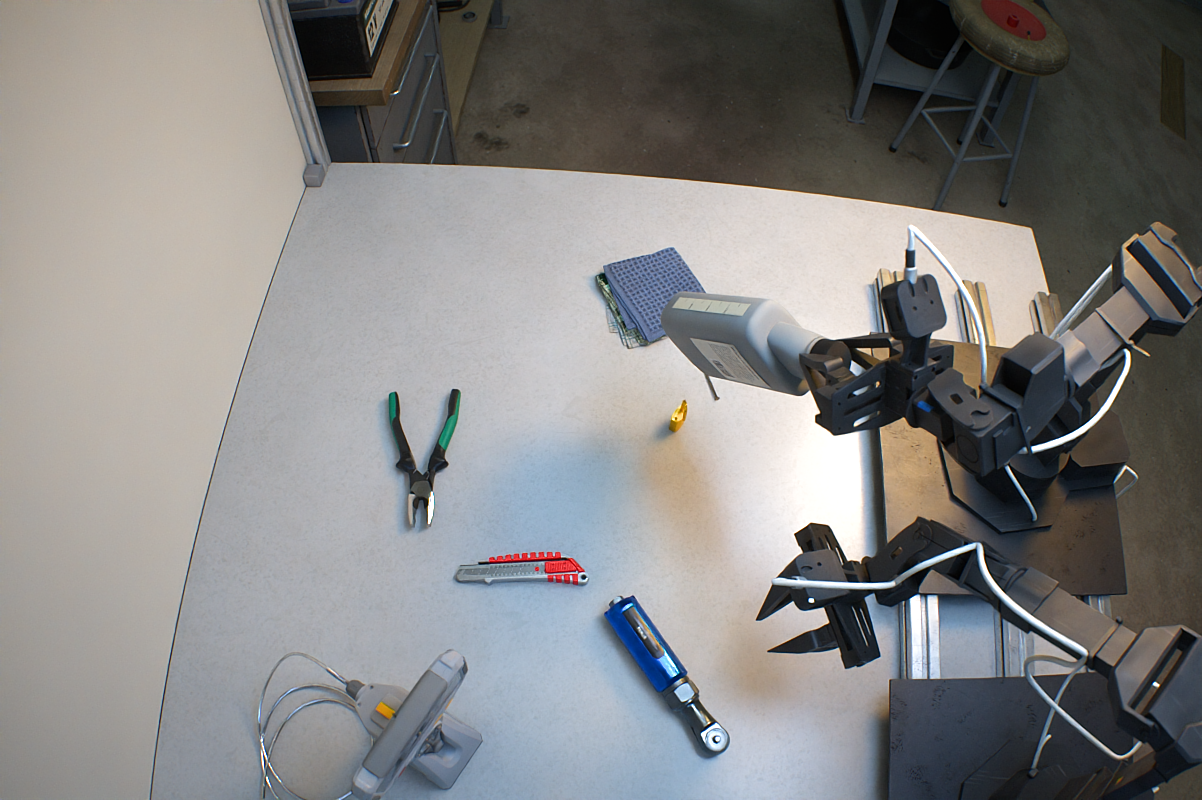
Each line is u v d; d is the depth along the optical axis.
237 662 0.967
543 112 2.627
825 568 0.737
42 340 0.669
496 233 1.285
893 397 0.709
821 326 1.219
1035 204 2.530
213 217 1.014
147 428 0.899
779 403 1.156
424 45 1.841
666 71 2.742
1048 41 1.893
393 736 0.691
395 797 0.901
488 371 1.169
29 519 0.660
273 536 1.047
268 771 0.905
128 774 0.824
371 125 1.538
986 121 2.400
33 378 0.659
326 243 1.273
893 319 0.664
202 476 1.056
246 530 1.050
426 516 1.049
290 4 1.240
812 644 0.799
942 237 1.312
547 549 1.052
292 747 0.921
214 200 1.009
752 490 1.095
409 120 1.808
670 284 1.217
